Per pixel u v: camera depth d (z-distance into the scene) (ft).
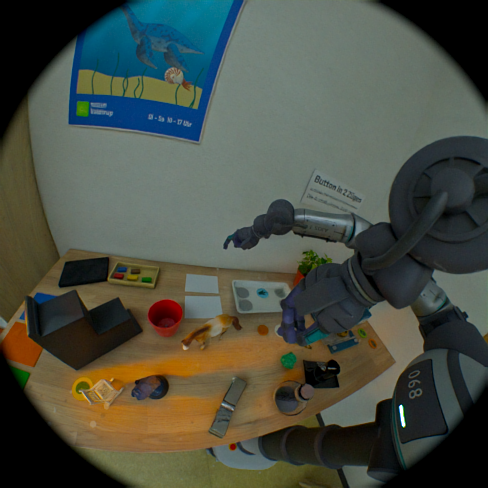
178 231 2.146
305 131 1.734
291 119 1.621
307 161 1.977
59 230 1.575
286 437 1.110
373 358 1.901
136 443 0.615
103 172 1.430
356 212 2.675
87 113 1.002
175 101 1.242
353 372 1.659
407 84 1.407
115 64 0.832
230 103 1.402
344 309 0.308
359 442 0.549
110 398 0.792
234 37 0.978
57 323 0.622
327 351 1.886
